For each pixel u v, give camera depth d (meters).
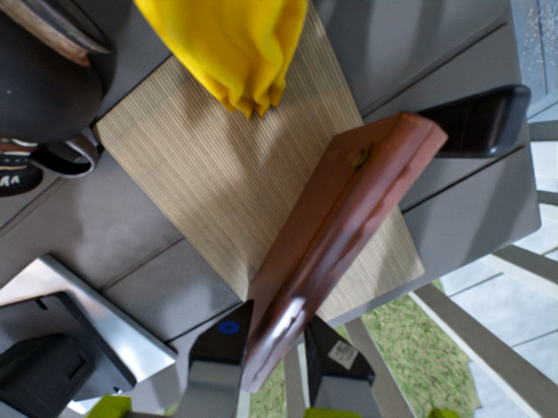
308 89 0.160
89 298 0.221
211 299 0.240
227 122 0.167
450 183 0.199
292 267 0.122
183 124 0.167
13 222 0.202
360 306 0.250
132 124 0.166
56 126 0.125
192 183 0.185
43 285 0.214
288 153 0.178
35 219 0.198
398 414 0.209
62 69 0.112
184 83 0.157
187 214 0.196
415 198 0.200
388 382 0.236
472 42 0.158
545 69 0.639
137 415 0.080
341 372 0.088
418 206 0.204
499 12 0.149
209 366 0.085
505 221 0.212
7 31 0.093
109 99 0.163
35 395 0.191
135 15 0.145
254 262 0.217
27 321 0.219
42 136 0.126
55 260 0.213
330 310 0.245
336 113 0.167
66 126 0.130
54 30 0.105
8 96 0.102
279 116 0.167
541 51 0.620
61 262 0.217
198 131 0.169
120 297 0.235
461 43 0.158
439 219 0.209
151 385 0.295
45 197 0.194
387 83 0.164
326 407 0.080
